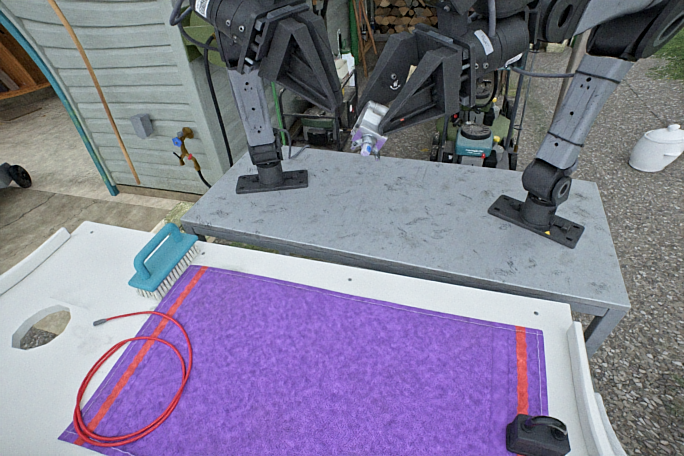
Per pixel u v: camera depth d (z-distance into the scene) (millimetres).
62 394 555
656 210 2063
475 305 625
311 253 811
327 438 482
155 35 1700
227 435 493
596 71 586
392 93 445
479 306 623
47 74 2023
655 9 541
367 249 765
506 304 621
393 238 784
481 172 940
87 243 829
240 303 661
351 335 595
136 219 2383
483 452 451
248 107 761
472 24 401
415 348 570
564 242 725
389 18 4721
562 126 644
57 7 1659
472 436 467
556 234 741
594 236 741
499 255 725
